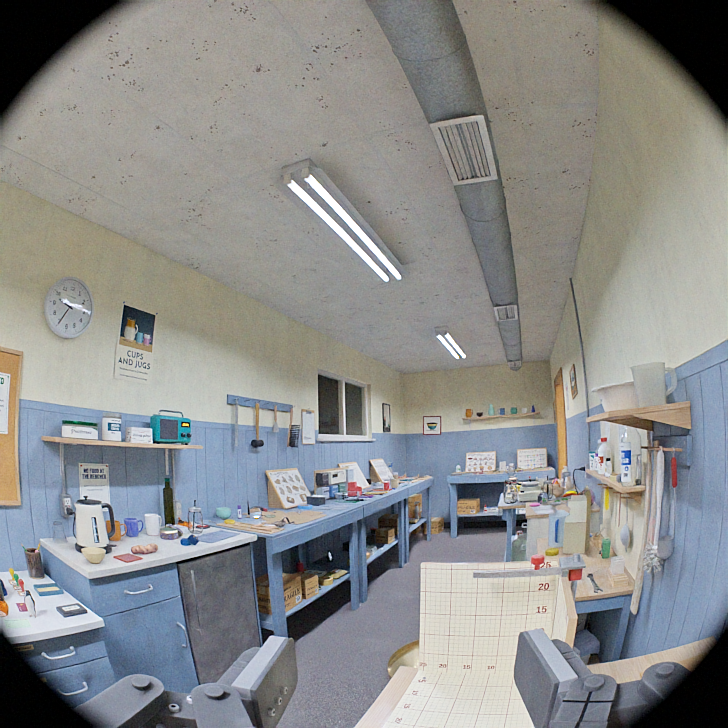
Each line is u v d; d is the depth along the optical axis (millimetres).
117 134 1105
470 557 4208
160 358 2148
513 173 1536
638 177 895
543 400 5685
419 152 1443
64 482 1421
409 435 6421
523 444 5706
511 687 534
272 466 3101
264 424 3067
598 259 1715
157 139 1202
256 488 2874
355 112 1210
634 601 956
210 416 2514
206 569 1627
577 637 1419
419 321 3786
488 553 4281
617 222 1254
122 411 1853
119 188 1450
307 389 3738
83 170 1246
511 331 3282
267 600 2107
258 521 2373
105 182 1377
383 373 5738
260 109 1153
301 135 1322
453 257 2427
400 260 2482
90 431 1464
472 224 1640
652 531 917
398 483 4699
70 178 1265
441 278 2769
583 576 1331
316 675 1811
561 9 633
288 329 3518
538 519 2160
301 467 3501
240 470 2732
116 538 1497
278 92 1079
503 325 3138
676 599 708
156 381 2106
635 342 1294
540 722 64
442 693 556
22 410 1272
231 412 2718
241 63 919
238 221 1919
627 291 1312
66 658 739
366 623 2600
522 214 1876
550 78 944
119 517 1717
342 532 4093
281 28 799
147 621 1220
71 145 1066
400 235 2159
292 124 1254
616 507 1584
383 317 3647
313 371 3875
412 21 624
